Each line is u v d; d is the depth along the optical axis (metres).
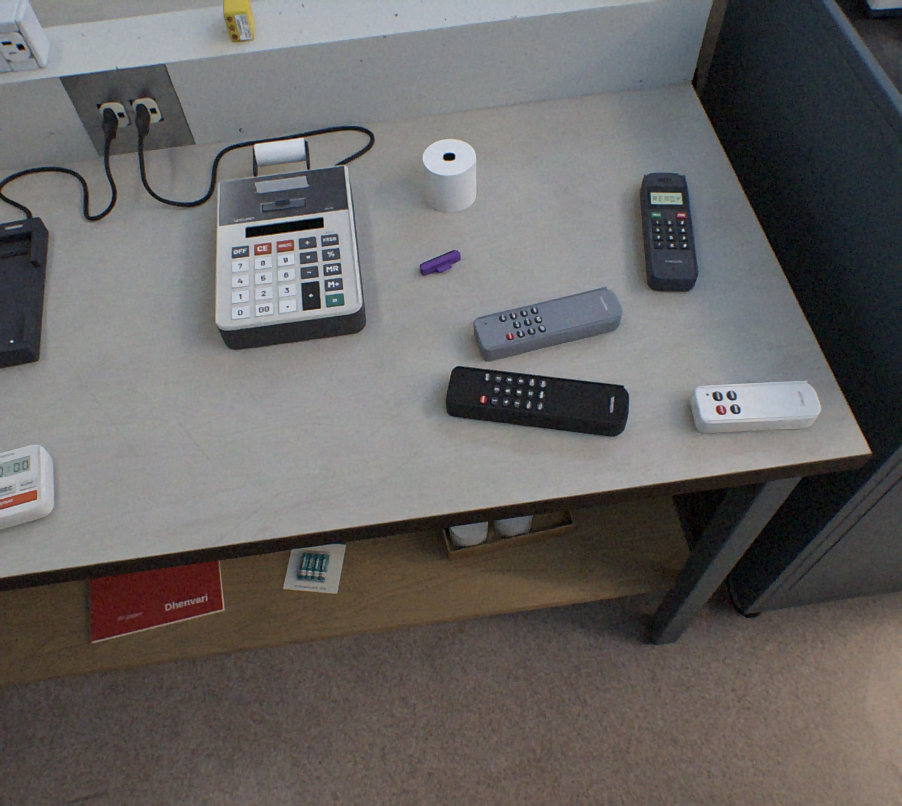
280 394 0.802
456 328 0.835
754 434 0.751
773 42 0.935
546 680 1.370
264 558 1.261
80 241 0.931
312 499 0.738
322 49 0.921
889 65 0.780
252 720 1.360
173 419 0.793
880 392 0.820
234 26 0.904
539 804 1.270
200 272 0.896
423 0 0.948
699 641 1.392
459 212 0.925
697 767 1.286
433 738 1.330
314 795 1.293
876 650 1.369
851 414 0.757
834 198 0.854
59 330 0.861
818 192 0.883
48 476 0.749
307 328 0.817
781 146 0.950
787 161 0.941
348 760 1.319
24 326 0.832
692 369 0.793
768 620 1.405
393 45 0.928
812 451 0.738
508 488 0.734
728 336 0.812
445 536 1.228
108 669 1.187
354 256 0.838
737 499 0.917
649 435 0.756
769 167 0.986
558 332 0.798
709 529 1.022
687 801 1.261
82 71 0.908
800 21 0.871
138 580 1.245
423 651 1.407
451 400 0.763
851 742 1.294
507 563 1.236
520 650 1.399
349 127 1.007
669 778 1.280
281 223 0.873
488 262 0.882
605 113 1.004
